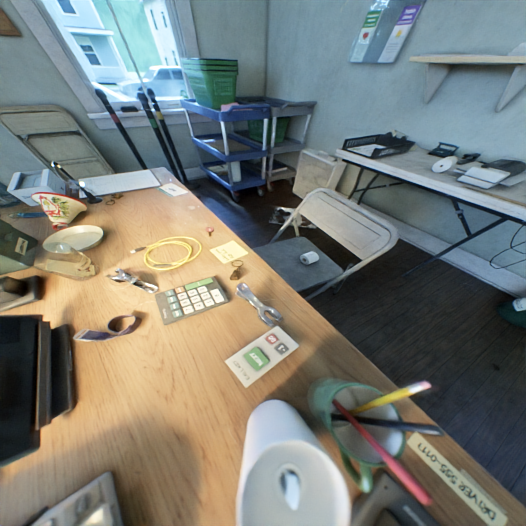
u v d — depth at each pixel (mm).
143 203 620
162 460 222
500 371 913
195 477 214
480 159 1022
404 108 1150
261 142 1865
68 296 372
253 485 139
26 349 267
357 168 1592
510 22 758
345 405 258
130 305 361
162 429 241
